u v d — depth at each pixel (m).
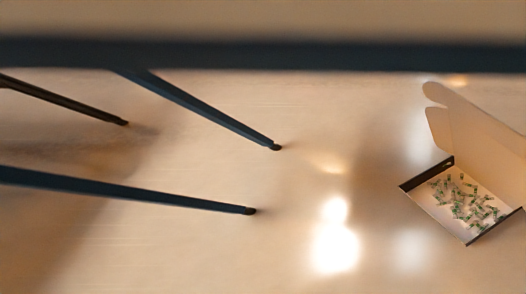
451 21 0.056
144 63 0.100
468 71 0.105
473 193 0.642
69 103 0.624
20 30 0.084
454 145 0.537
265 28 0.057
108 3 0.051
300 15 0.054
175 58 0.097
